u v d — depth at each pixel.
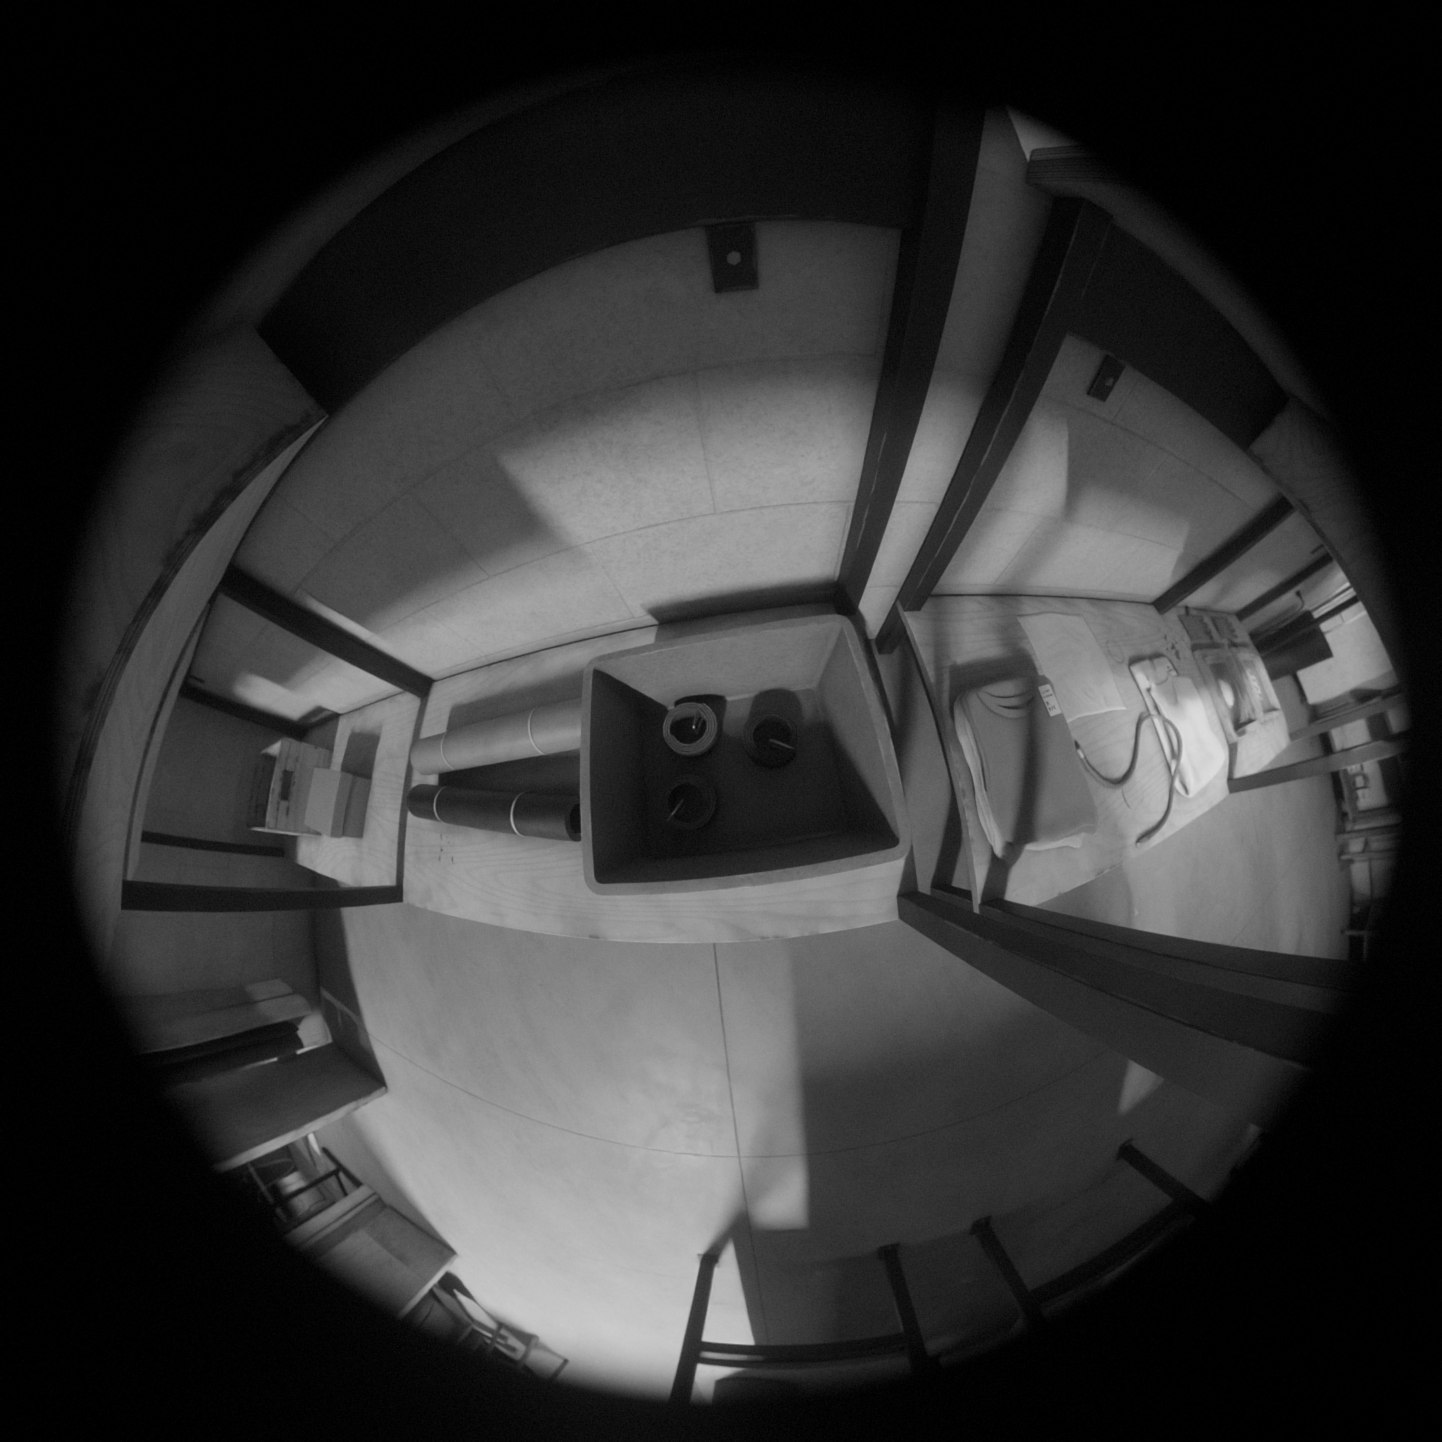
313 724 0.768
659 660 0.434
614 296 0.134
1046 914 0.266
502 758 0.516
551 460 0.283
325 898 0.312
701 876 0.327
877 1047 0.454
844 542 0.463
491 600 0.484
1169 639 0.459
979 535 0.423
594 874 0.331
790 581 0.551
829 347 0.191
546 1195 0.307
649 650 0.417
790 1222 0.268
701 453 0.311
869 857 0.303
